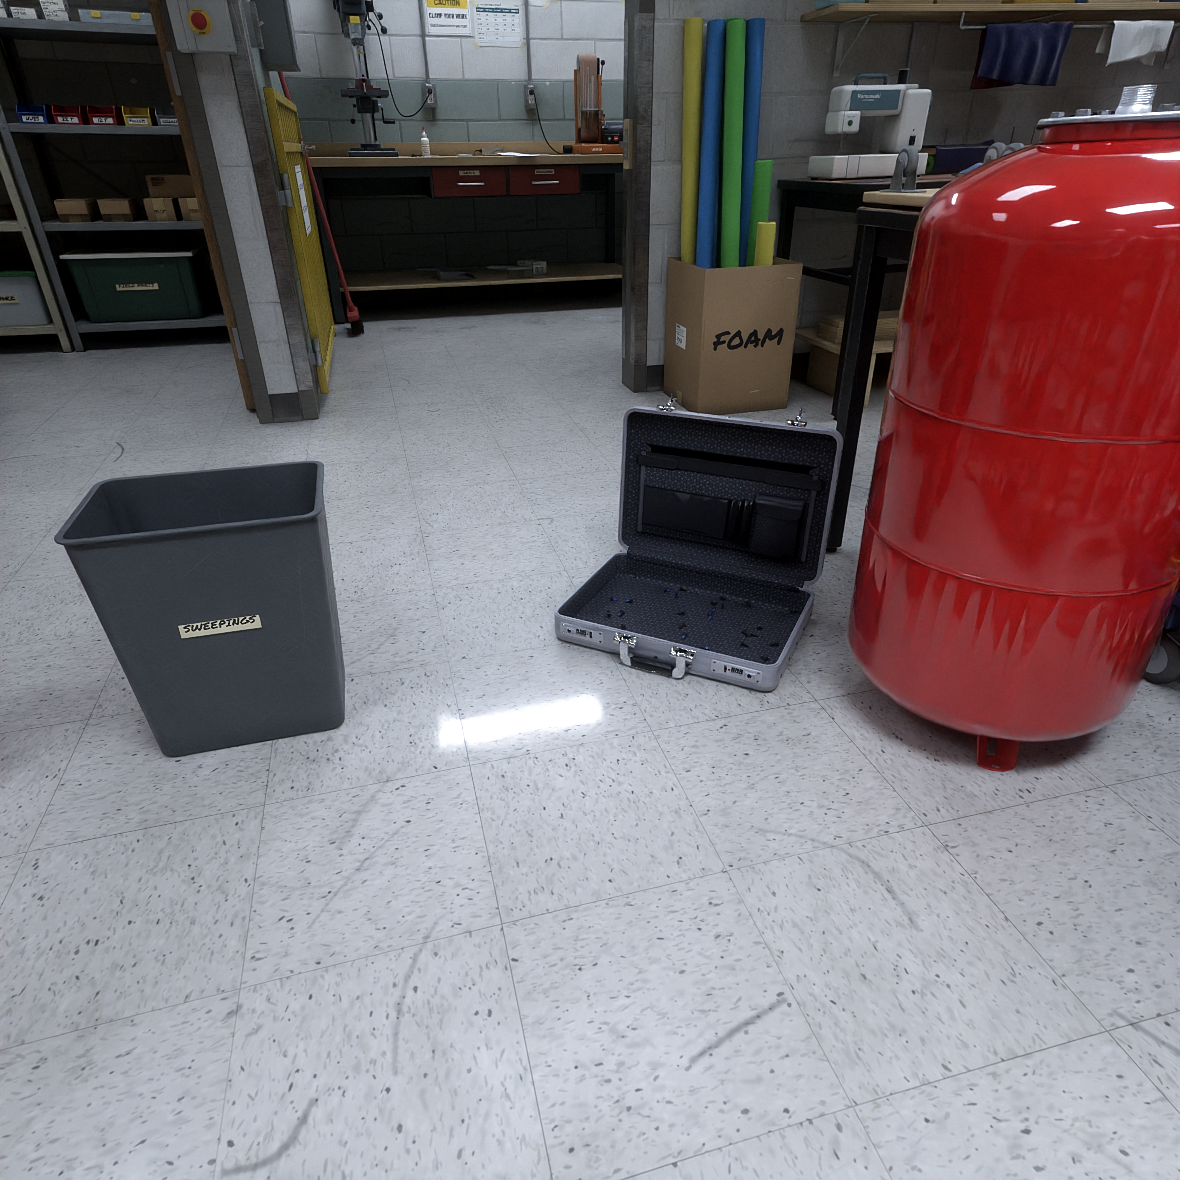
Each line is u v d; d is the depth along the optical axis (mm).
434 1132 795
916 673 1190
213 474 1303
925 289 1030
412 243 5055
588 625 1518
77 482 2381
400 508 2183
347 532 2048
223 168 2518
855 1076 837
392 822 1156
